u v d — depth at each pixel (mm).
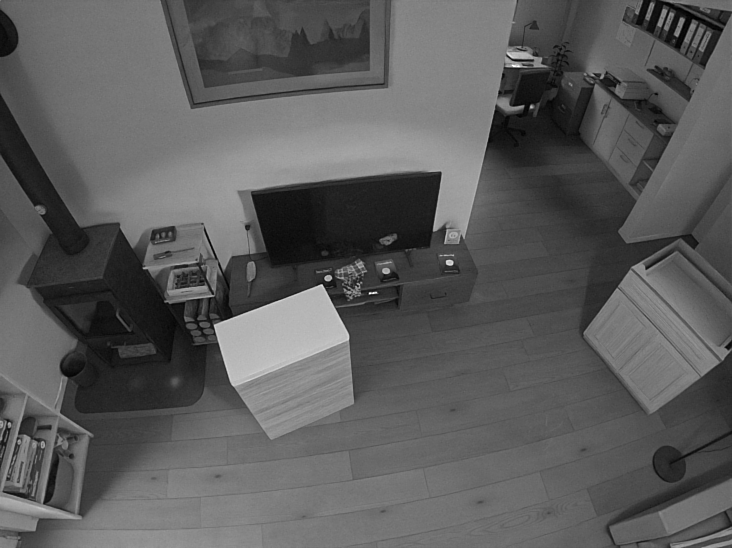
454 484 2264
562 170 4365
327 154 2371
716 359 1824
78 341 2888
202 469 2304
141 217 2462
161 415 2529
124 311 2233
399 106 2207
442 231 2989
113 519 2046
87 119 1900
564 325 3007
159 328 2694
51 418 2052
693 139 2711
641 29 3545
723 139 2752
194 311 2687
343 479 2293
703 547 1491
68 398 2561
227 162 2288
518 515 2121
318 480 2287
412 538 2062
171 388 2660
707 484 1849
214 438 2443
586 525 2045
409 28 1879
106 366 2750
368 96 2131
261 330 1956
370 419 2548
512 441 2428
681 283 2338
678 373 2097
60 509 1979
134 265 2432
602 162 4501
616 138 4136
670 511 1566
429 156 2503
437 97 2198
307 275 2712
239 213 2591
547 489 2212
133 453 2340
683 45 3083
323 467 2340
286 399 2131
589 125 4570
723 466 2176
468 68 2088
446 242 2891
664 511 1570
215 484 2247
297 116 2151
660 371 2227
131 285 2356
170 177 2286
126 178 2226
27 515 1890
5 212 2189
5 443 1615
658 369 2239
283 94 2012
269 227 2406
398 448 2420
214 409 2575
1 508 1696
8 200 2132
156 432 2447
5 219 2200
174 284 2495
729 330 2081
